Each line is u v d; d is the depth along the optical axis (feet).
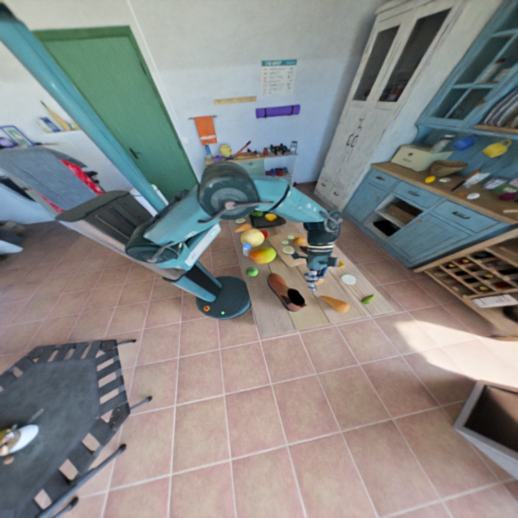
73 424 2.810
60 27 4.220
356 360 3.825
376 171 5.640
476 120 3.639
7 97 5.108
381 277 5.371
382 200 5.728
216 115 6.348
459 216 3.832
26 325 4.928
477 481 2.607
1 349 4.478
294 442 3.006
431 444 2.894
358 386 3.499
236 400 3.457
